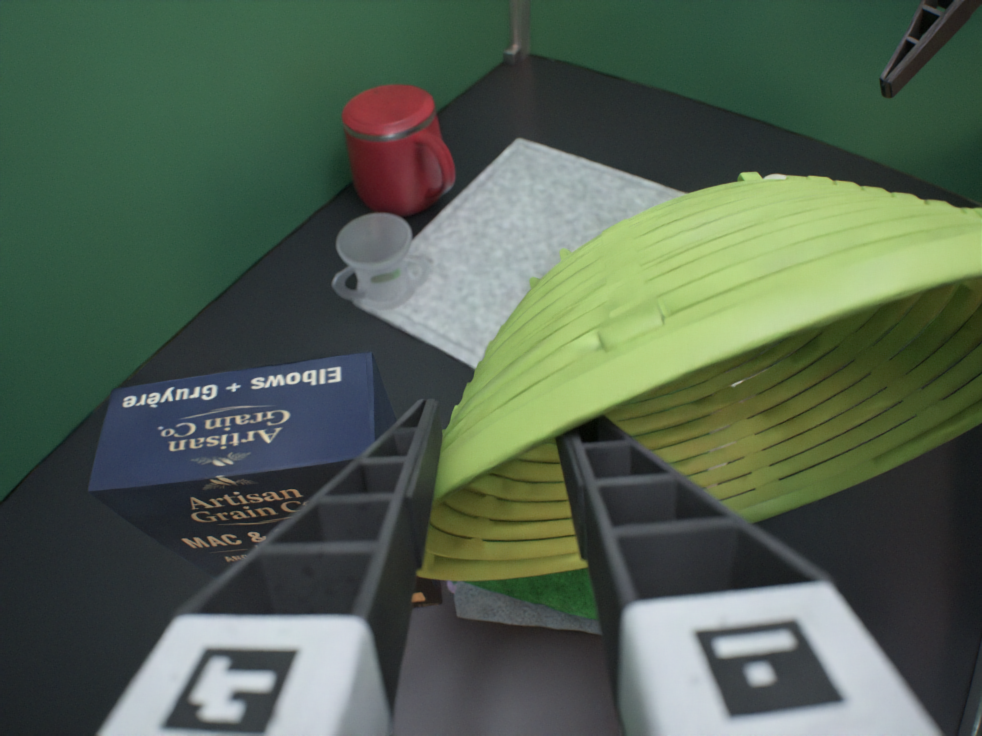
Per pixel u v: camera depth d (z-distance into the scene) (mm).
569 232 538
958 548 345
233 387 205
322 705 54
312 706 54
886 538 355
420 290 508
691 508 88
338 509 96
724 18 577
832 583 62
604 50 689
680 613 61
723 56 608
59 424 438
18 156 328
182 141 425
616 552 73
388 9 536
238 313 513
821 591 60
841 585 342
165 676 58
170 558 384
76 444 443
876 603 332
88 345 433
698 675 52
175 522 210
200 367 480
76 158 361
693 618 59
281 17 444
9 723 320
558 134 638
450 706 322
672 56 644
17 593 372
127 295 444
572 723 312
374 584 72
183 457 191
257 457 189
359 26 517
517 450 115
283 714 53
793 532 365
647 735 52
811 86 572
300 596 84
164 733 50
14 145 323
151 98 387
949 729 283
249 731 51
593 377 108
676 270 126
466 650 340
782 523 369
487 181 590
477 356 462
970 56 454
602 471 108
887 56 503
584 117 655
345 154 584
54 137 342
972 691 289
